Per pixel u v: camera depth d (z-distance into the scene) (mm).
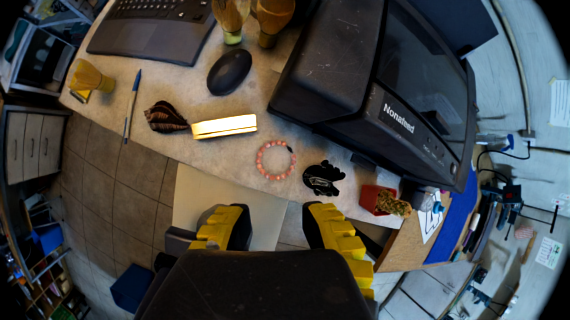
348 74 128
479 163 538
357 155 276
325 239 72
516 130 279
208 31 233
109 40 179
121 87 220
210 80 232
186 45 227
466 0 85
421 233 439
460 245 595
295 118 255
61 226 671
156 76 237
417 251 451
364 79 132
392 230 452
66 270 626
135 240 908
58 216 659
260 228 501
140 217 909
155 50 214
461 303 817
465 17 115
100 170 802
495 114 349
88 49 164
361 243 64
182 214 448
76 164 727
